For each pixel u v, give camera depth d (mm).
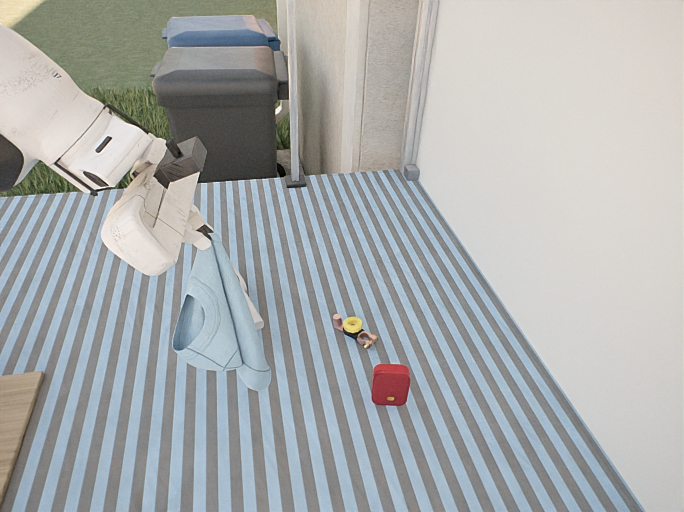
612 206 743
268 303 1074
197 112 1934
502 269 1084
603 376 800
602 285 781
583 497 753
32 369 914
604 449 815
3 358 932
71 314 1029
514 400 891
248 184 1484
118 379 902
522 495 753
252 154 2083
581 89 784
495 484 765
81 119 495
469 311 1073
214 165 2092
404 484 761
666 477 693
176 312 1043
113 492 738
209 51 2100
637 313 716
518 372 943
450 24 1215
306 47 2585
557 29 826
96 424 827
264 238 1266
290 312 1054
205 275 649
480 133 1121
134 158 488
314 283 1131
